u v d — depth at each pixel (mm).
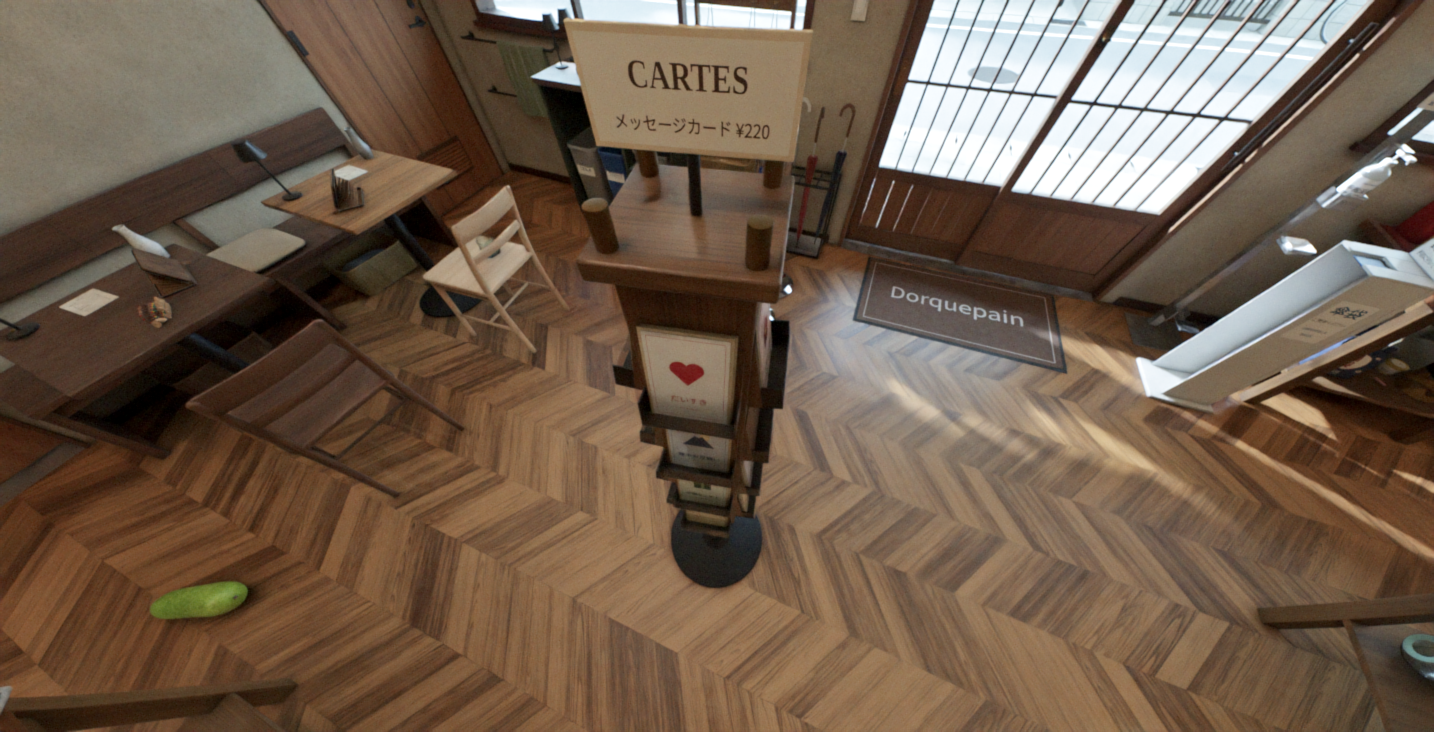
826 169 2391
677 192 394
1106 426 1871
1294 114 1563
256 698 1217
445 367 2122
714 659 1344
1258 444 1811
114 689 1324
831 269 2598
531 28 2419
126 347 1265
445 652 1369
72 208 1617
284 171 2170
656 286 336
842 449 1808
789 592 1461
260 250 1975
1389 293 1338
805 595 1455
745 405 518
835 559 1527
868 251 2705
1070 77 1771
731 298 332
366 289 2422
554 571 1513
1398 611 1109
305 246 2059
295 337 1194
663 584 1481
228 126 1947
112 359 1236
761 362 462
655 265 324
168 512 1673
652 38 265
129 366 1236
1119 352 2142
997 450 1801
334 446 1846
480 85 2902
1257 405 1935
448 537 1595
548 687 1307
